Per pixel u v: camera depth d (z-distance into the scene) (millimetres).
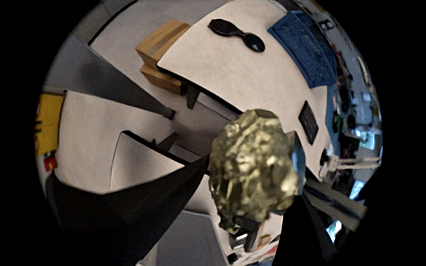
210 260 97
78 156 716
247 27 185
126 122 863
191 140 1014
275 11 185
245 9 170
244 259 356
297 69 234
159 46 407
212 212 234
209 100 799
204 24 166
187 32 164
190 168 51
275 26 158
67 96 511
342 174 623
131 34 671
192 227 167
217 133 1053
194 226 172
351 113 943
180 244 116
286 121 241
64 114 537
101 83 93
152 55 410
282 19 117
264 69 210
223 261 97
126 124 865
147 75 634
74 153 686
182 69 178
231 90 202
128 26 613
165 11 680
